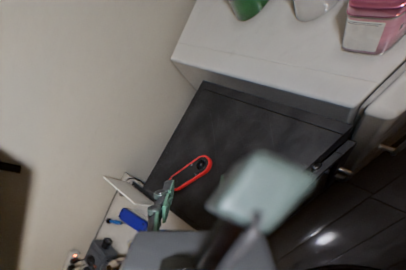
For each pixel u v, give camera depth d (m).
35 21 0.408
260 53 0.438
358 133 0.427
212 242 0.097
